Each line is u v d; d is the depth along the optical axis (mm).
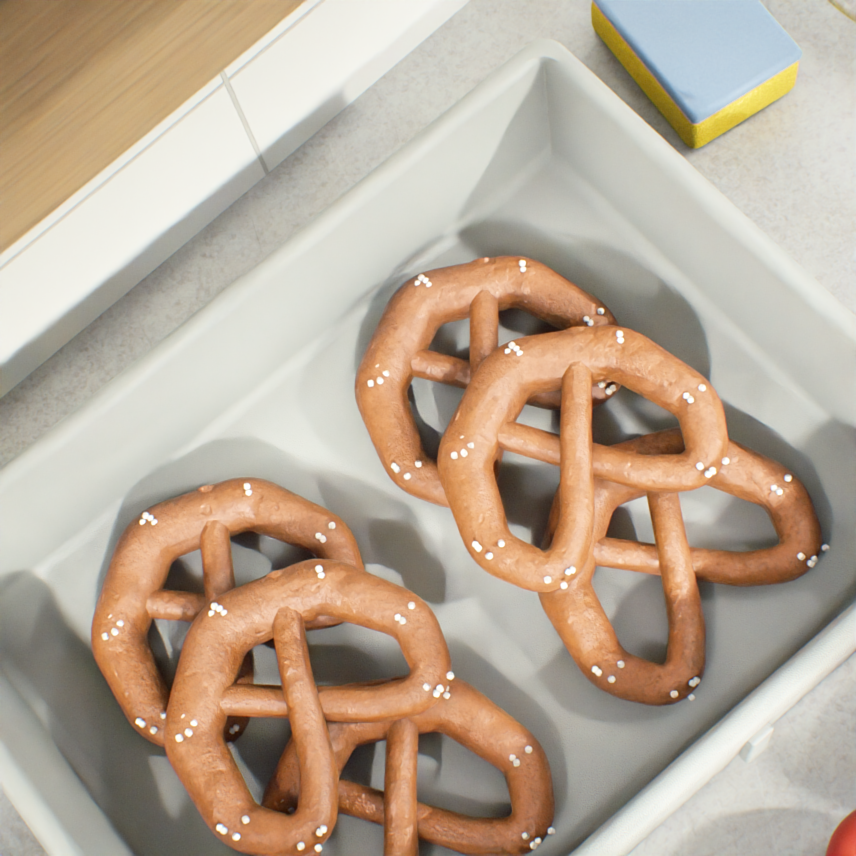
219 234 856
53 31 318
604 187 808
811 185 822
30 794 677
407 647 712
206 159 815
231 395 797
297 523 760
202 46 331
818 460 762
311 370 810
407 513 779
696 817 727
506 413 743
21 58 316
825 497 756
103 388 736
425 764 738
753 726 651
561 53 762
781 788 727
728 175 830
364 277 801
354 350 811
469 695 723
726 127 829
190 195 828
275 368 807
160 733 739
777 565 731
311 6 786
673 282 801
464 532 729
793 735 734
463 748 738
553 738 735
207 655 718
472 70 870
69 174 330
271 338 783
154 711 740
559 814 723
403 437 768
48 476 740
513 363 745
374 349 783
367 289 811
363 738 726
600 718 735
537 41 769
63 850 668
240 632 722
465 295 786
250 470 797
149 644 762
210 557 757
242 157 837
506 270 786
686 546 734
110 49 315
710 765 648
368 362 781
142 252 835
